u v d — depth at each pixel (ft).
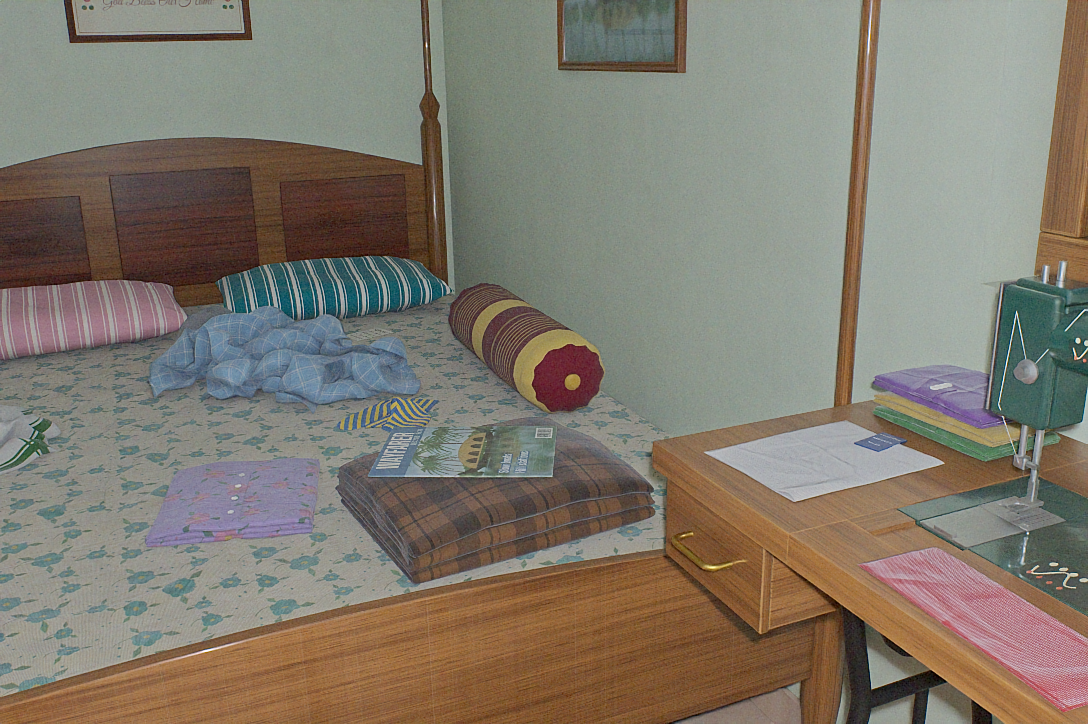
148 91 9.103
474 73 9.371
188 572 4.573
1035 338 2.843
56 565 4.662
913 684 3.544
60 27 8.683
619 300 7.239
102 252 9.119
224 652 3.742
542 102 8.022
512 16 8.350
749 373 5.824
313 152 9.649
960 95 4.113
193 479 5.353
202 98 9.305
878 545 2.916
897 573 2.746
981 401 3.580
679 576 4.545
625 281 7.112
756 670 4.906
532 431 5.292
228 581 4.486
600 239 7.390
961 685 2.410
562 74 7.608
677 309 6.490
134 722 3.670
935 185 4.307
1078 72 3.923
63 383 7.302
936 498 3.220
